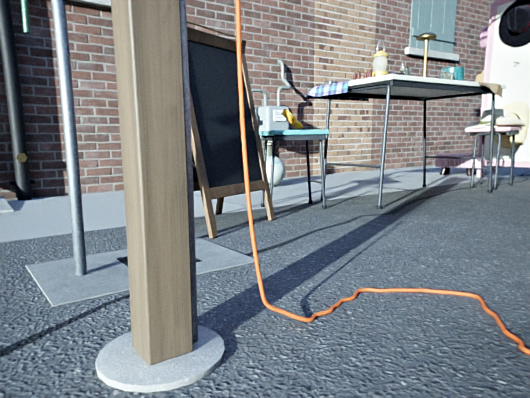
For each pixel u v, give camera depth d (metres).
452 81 2.633
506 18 3.883
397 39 5.352
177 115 0.749
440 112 6.038
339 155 5.005
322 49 4.673
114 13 0.741
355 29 4.925
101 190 3.485
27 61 3.100
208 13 3.859
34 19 3.100
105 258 1.510
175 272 0.780
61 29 1.219
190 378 0.735
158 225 0.751
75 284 1.244
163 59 0.724
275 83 4.366
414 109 5.703
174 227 0.769
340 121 4.954
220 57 2.017
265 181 2.168
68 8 3.215
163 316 0.776
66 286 1.228
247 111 2.135
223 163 1.926
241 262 1.428
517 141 3.860
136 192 0.743
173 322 0.789
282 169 3.661
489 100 4.080
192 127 1.786
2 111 3.049
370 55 5.111
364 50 5.046
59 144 3.273
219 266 1.387
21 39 3.068
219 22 3.930
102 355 0.817
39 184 3.225
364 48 5.041
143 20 0.699
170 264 0.772
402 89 2.835
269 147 3.684
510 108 3.903
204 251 1.577
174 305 0.786
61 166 3.298
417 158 5.865
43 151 3.219
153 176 0.736
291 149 4.580
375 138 5.332
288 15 4.365
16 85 2.980
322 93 2.723
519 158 3.879
